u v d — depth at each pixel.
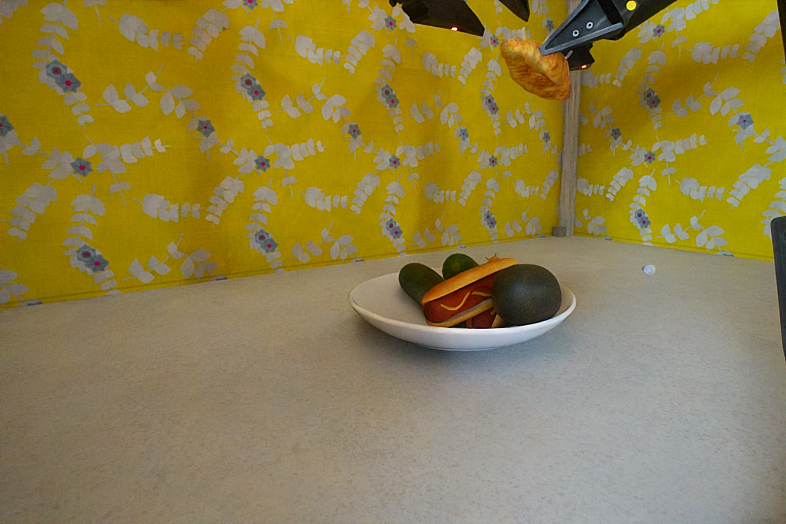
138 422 0.314
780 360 0.382
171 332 0.503
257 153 0.760
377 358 0.418
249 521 0.220
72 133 0.622
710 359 0.391
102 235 0.663
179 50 0.673
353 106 0.834
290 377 0.382
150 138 0.674
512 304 0.388
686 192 0.908
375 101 0.855
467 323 0.444
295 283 0.725
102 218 0.659
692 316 0.508
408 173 0.921
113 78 0.636
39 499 0.235
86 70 0.618
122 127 0.652
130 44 0.639
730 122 0.818
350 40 0.809
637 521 0.212
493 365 0.395
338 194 0.849
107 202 0.659
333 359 0.418
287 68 0.761
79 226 0.646
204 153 0.717
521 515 0.219
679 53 0.882
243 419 0.316
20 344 0.473
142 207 0.684
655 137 0.951
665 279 0.683
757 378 0.351
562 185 1.159
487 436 0.288
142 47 0.647
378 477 0.251
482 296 0.431
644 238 1.004
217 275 0.760
